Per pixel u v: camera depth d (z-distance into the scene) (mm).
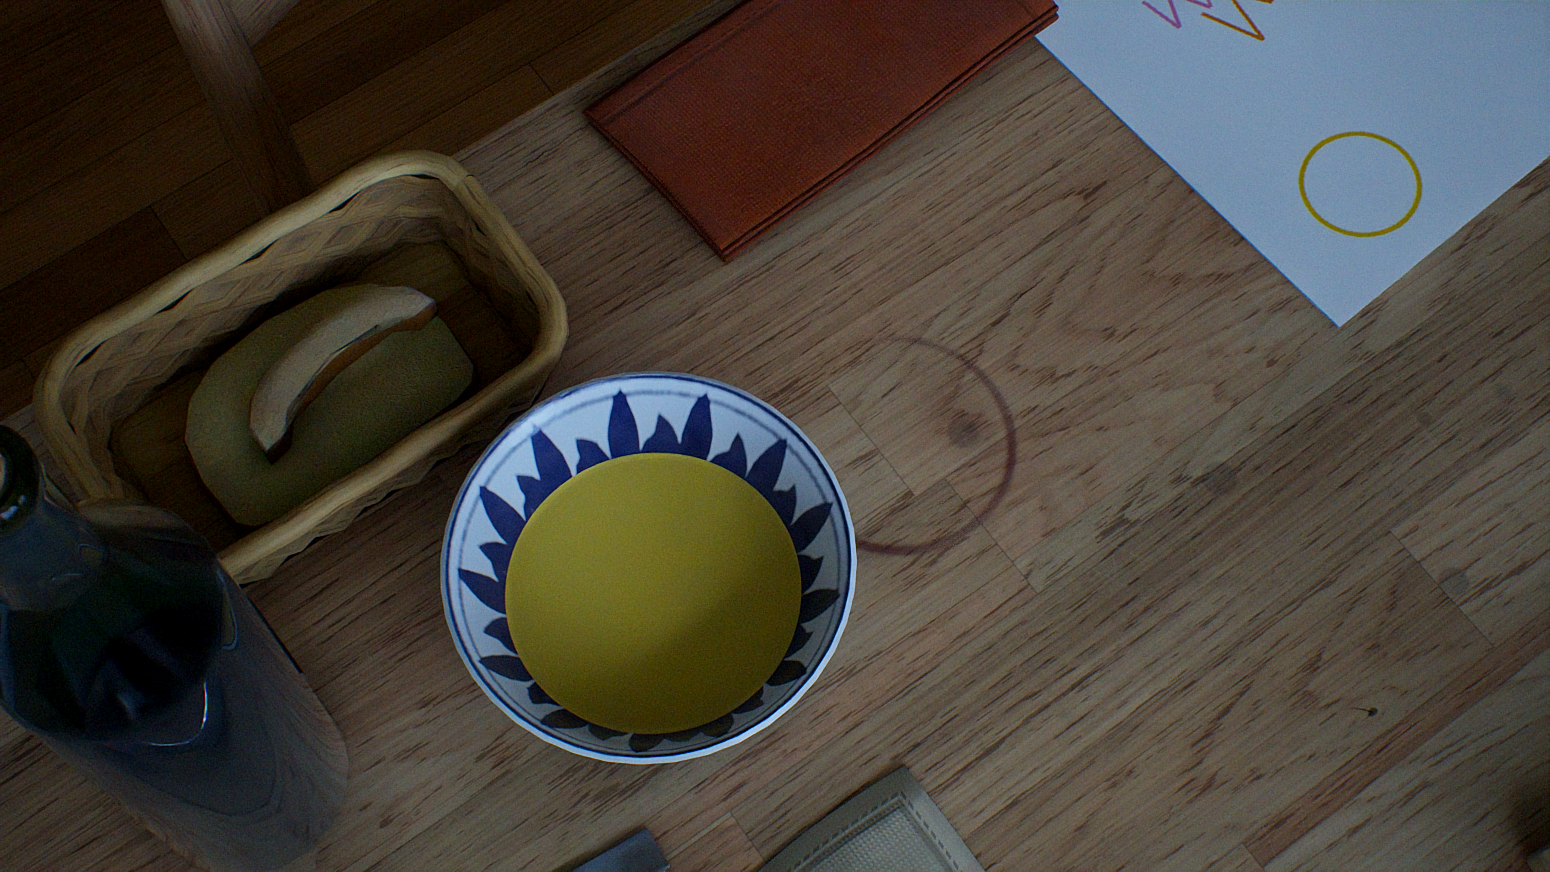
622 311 858
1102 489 825
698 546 781
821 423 837
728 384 772
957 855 763
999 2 907
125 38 1812
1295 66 906
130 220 1736
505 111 1779
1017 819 770
